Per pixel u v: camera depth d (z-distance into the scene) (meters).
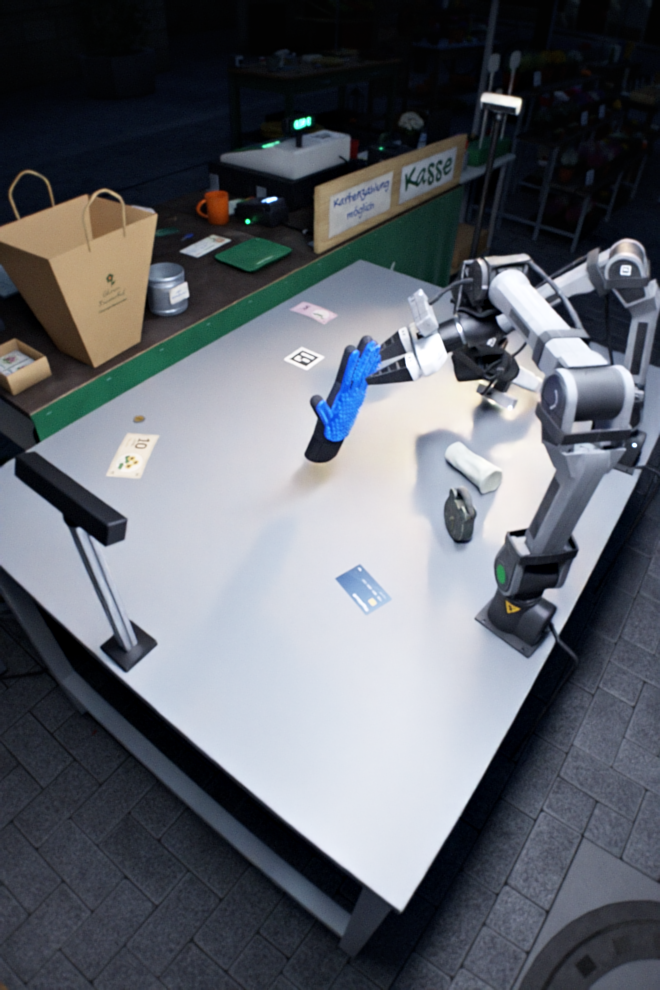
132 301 1.306
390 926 1.286
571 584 0.960
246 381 1.338
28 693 1.657
